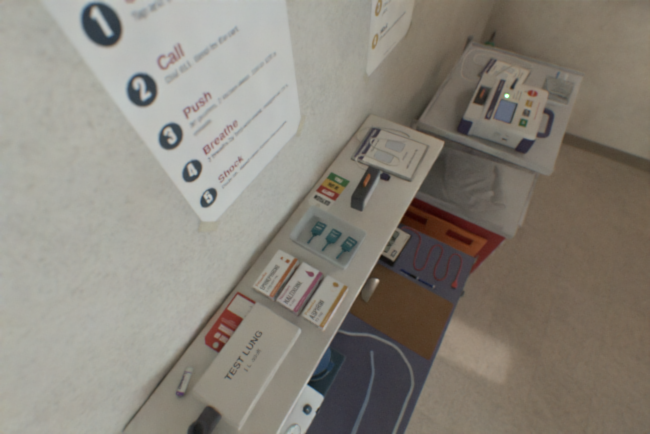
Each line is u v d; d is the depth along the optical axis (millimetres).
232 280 684
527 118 1083
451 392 1815
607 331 1968
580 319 2008
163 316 528
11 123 248
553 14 2158
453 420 1745
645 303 2051
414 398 1020
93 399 470
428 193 1366
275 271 686
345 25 622
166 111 359
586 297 2078
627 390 1803
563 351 1914
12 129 251
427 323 1136
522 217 1396
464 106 1234
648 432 1701
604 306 2046
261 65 461
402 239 1259
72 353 399
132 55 301
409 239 1261
